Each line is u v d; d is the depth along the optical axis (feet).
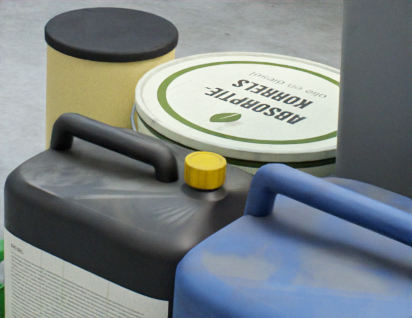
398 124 3.305
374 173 3.407
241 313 2.544
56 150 3.660
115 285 3.269
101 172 3.494
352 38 3.324
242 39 7.595
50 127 4.917
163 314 3.216
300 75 4.604
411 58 3.216
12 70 6.805
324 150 3.915
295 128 4.097
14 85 6.584
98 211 3.292
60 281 3.406
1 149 5.765
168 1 8.280
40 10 7.905
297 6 8.360
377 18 3.249
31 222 3.421
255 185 2.899
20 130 6.000
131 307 3.256
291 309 2.514
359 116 3.383
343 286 2.587
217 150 3.902
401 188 3.361
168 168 3.413
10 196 3.466
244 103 4.290
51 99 4.868
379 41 3.267
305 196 2.802
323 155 3.920
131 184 3.413
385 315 2.481
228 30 7.751
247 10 8.195
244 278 2.626
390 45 3.247
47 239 3.396
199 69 4.598
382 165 3.381
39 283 3.466
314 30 7.865
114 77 4.682
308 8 8.331
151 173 3.487
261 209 2.915
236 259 2.706
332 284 2.596
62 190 3.392
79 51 4.653
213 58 4.728
